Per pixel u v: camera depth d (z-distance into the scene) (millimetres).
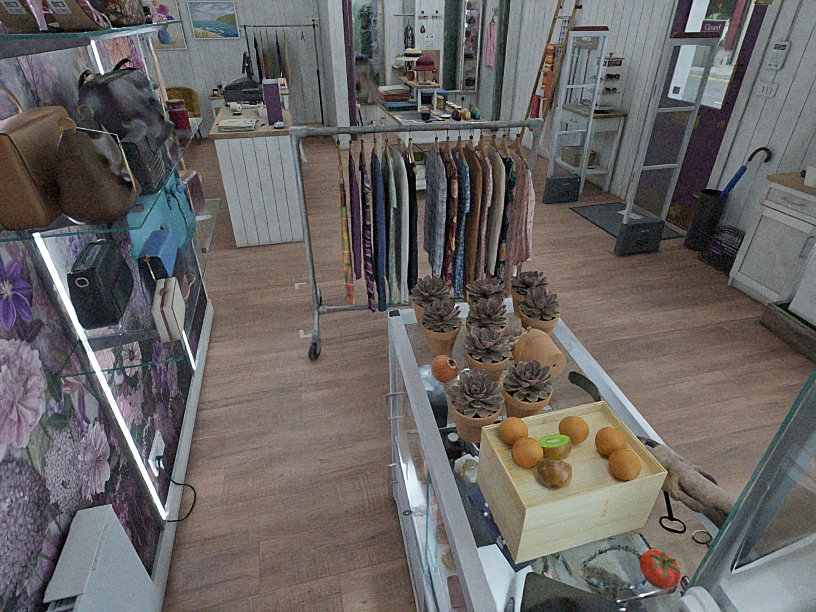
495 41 6917
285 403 2378
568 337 1336
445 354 1260
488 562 1327
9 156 889
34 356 1070
